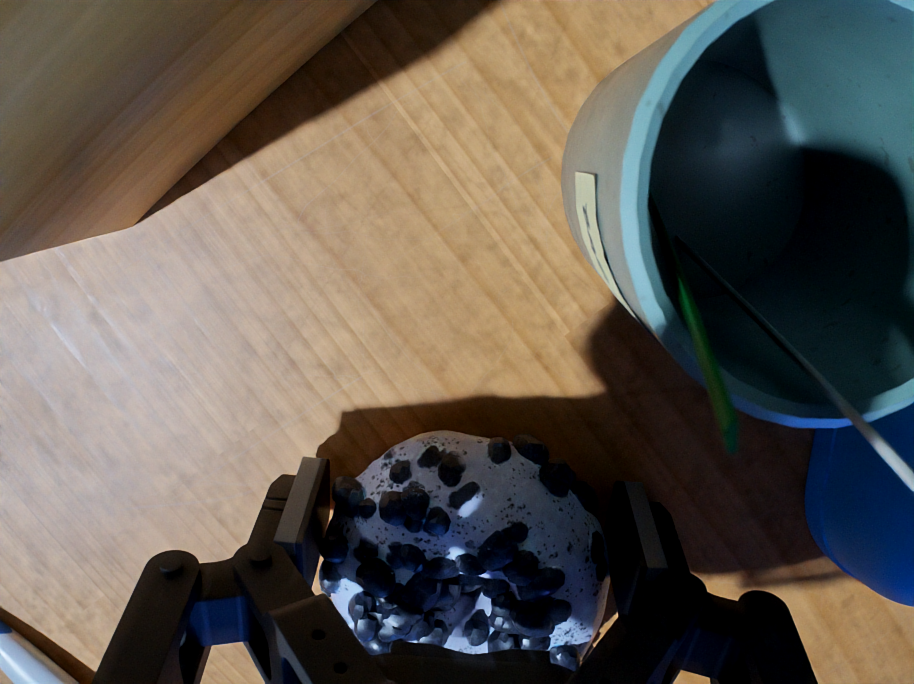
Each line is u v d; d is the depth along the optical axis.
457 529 0.178
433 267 0.195
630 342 0.200
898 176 0.142
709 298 0.191
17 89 0.082
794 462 0.209
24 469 0.207
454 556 0.181
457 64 0.183
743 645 0.149
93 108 0.107
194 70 0.127
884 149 0.145
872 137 0.148
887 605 0.222
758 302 0.177
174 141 0.155
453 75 0.184
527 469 0.185
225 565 0.162
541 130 0.188
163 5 0.095
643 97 0.104
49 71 0.085
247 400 0.203
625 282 0.120
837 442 0.196
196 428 0.204
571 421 0.205
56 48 0.082
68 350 0.199
